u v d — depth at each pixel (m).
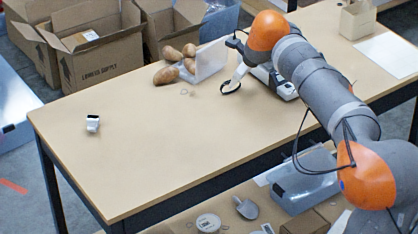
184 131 2.534
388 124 3.967
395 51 2.910
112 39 3.896
